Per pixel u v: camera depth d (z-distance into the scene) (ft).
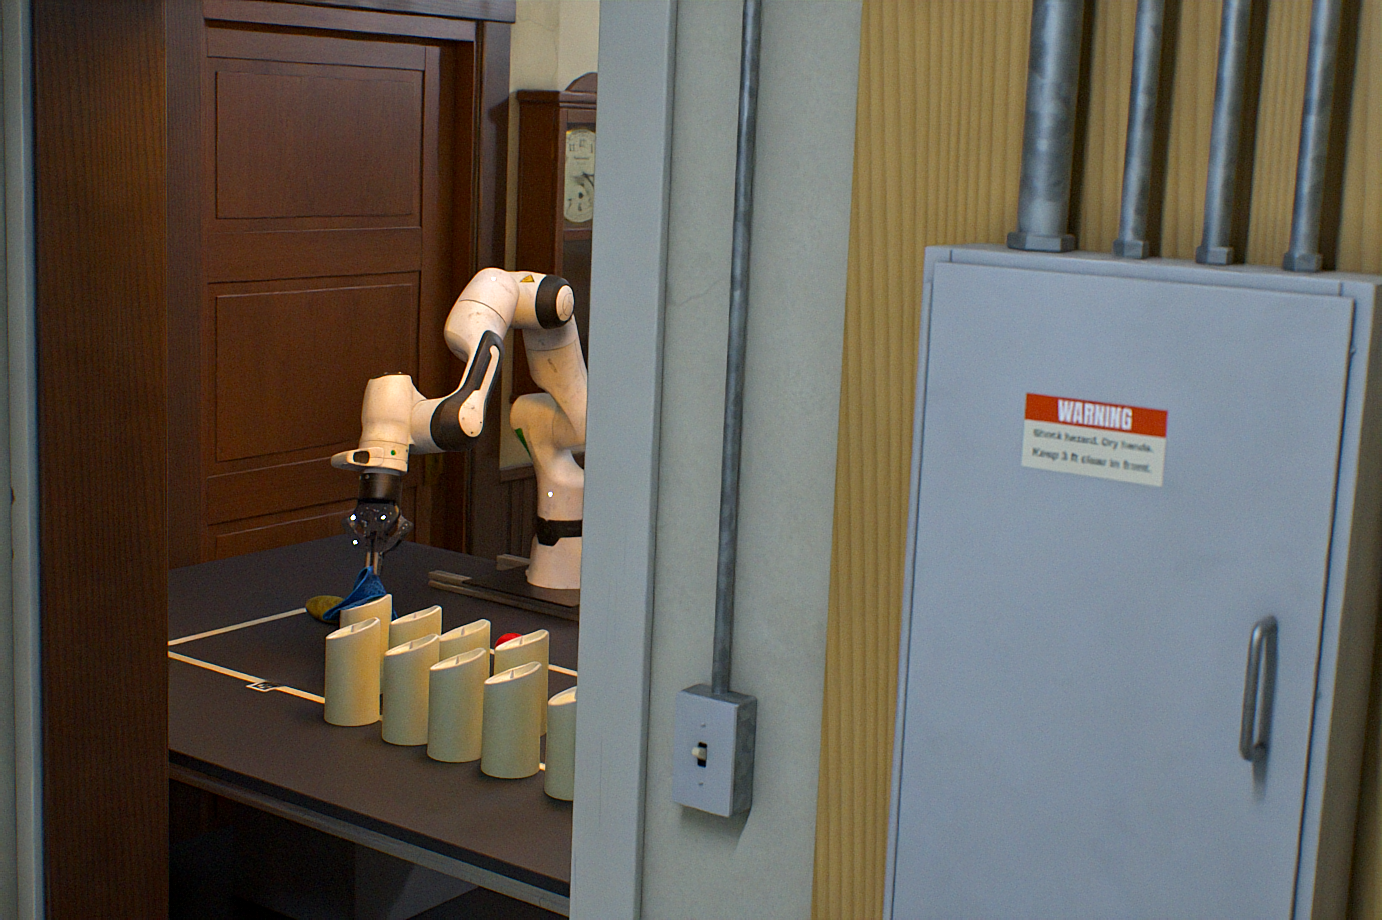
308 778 9.465
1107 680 5.068
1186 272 4.841
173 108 13.218
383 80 15.219
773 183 5.992
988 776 5.306
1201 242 5.006
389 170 15.388
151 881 9.082
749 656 6.251
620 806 6.564
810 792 6.174
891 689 5.882
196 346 13.661
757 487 6.157
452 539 16.476
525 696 9.539
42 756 8.510
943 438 5.266
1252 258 5.089
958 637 5.310
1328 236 4.968
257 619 12.316
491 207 16.054
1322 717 4.771
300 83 14.491
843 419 5.871
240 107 14.045
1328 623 4.736
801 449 6.044
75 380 8.350
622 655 6.484
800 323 5.993
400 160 15.475
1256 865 4.890
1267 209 5.051
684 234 6.208
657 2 6.097
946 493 5.280
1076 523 5.068
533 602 12.834
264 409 14.628
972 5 5.468
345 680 10.241
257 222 14.341
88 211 8.289
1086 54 5.289
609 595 6.486
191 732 10.074
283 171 14.468
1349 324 4.602
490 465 16.483
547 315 12.048
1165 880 5.038
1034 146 5.192
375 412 11.077
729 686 6.311
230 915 12.668
